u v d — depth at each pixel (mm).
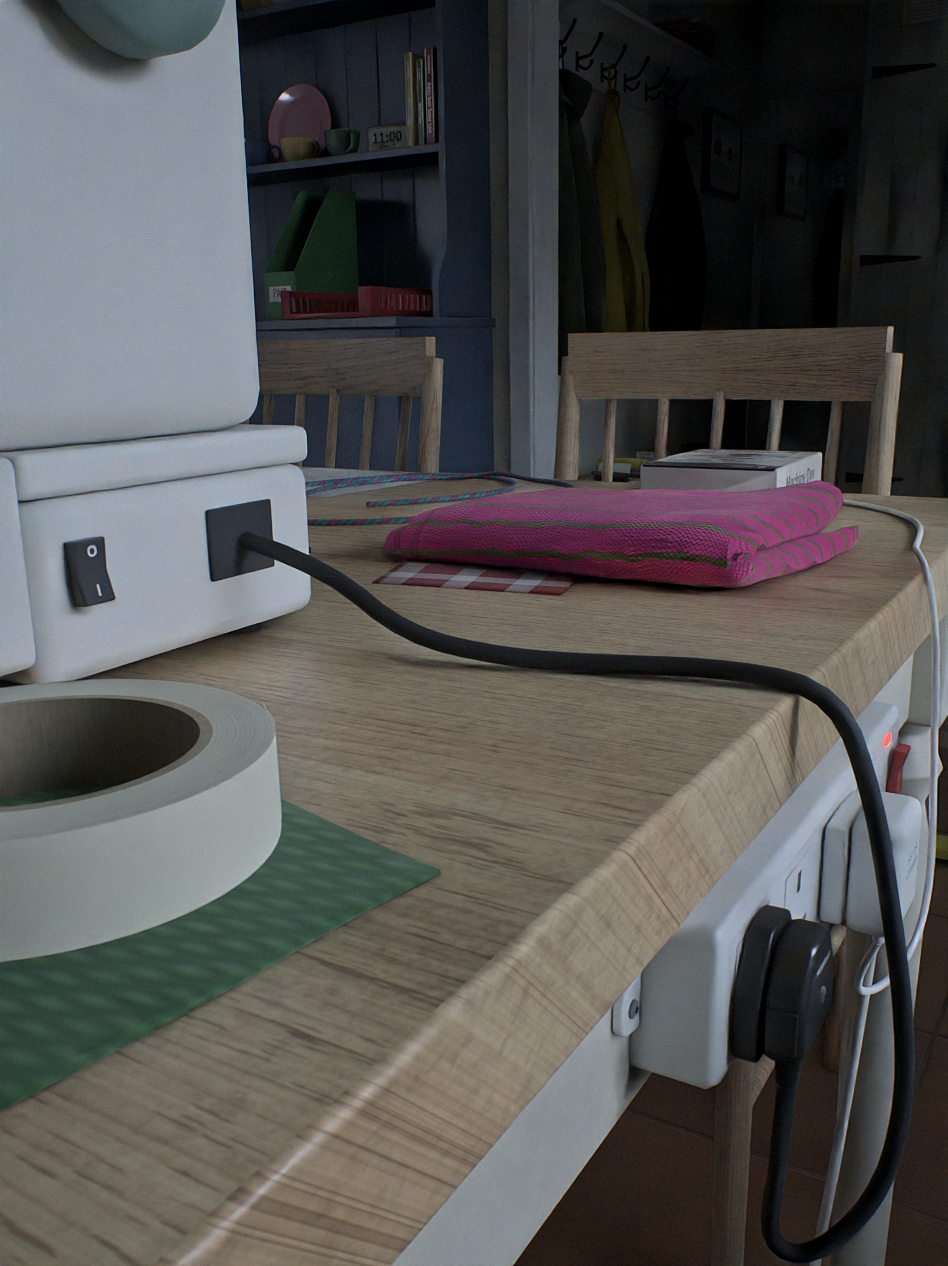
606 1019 383
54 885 223
